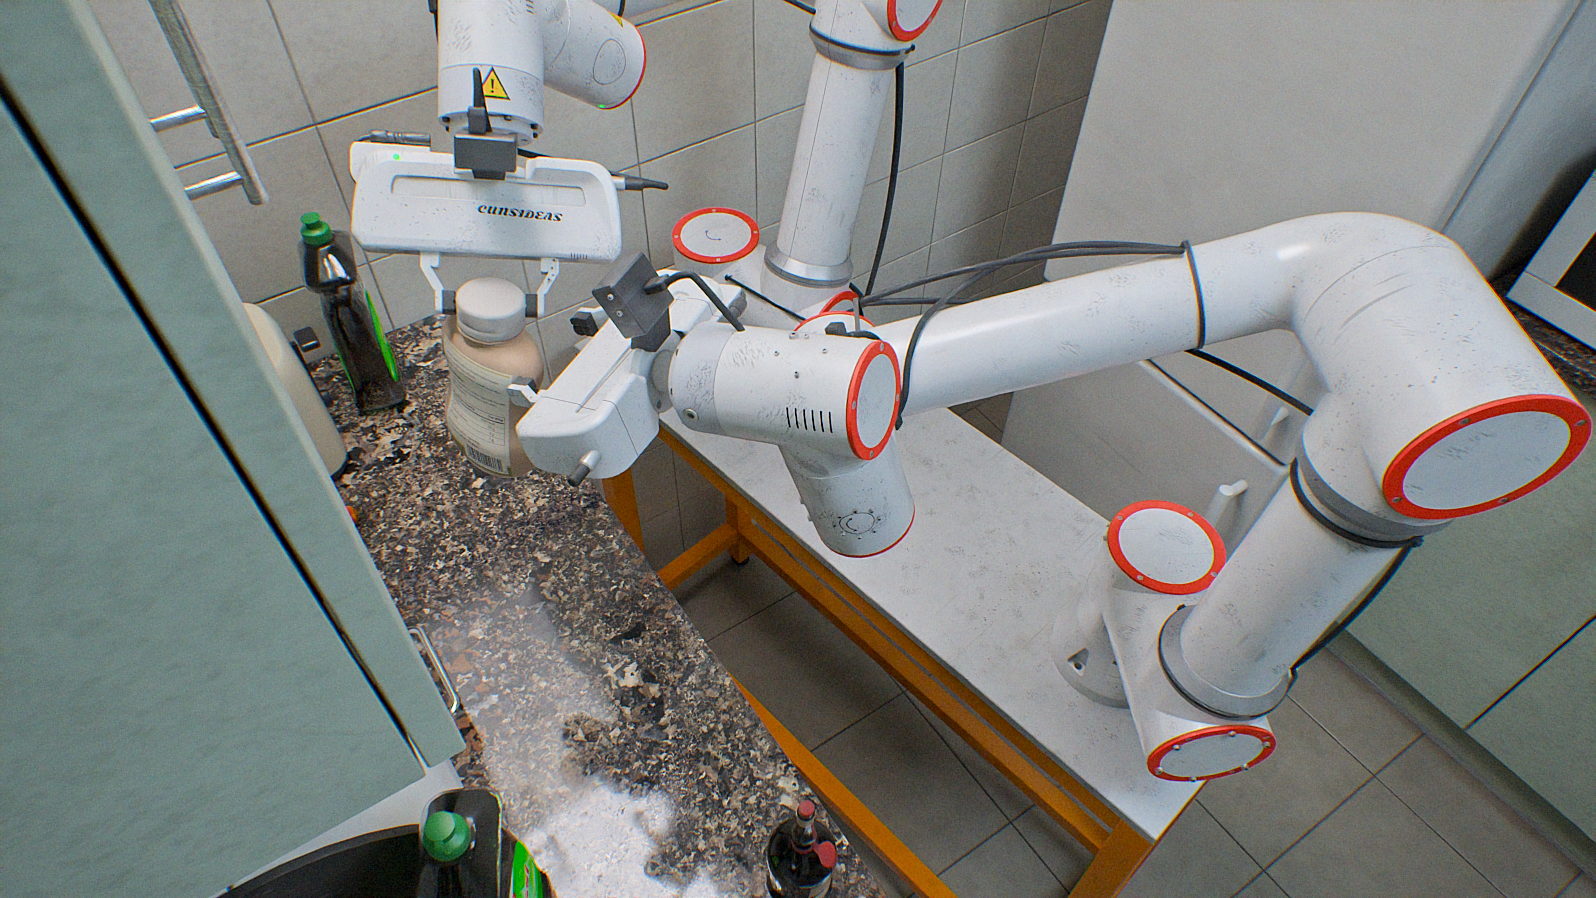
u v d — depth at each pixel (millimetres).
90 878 369
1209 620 880
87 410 255
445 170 779
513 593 1162
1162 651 940
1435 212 1209
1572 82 1175
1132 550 1040
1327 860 1865
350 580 348
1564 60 1116
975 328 783
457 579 1174
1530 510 1579
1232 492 1614
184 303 252
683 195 1589
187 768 360
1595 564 1530
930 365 788
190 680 334
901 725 2031
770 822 996
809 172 1206
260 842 414
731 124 1552
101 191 225
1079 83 1969
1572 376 1414
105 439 262
